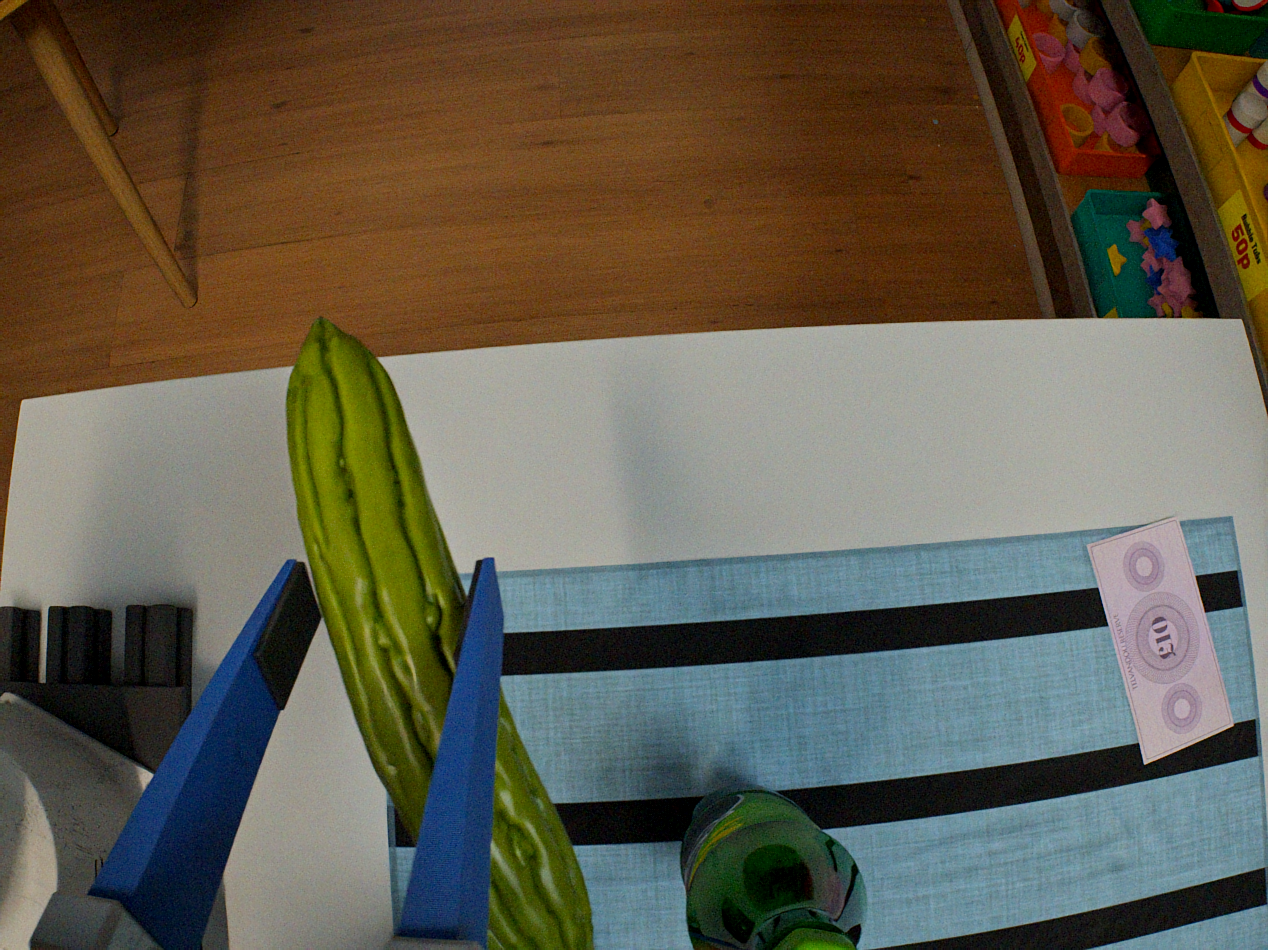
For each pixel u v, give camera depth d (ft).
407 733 0.576
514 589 1.466
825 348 1.553
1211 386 1.499
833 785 1.357
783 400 1.531
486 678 0.542
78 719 1.324
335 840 1.373
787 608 1.436
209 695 0.504
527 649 1.439
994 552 1.440
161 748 1.307
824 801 1.352
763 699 1.400
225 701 0.503
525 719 1.410
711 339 1.567
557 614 1.452
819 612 1.431
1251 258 1.747
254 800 1.394
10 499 1.563
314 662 1.453
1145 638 1.382
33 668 1.448
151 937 0.383
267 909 1.344
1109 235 2.677
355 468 0.627
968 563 1.438
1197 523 1.430
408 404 1.565
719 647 1.425
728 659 1.419
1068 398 1.507
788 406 1.528
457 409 1.557
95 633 1.442
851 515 1.473
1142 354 1.522
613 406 1.544
